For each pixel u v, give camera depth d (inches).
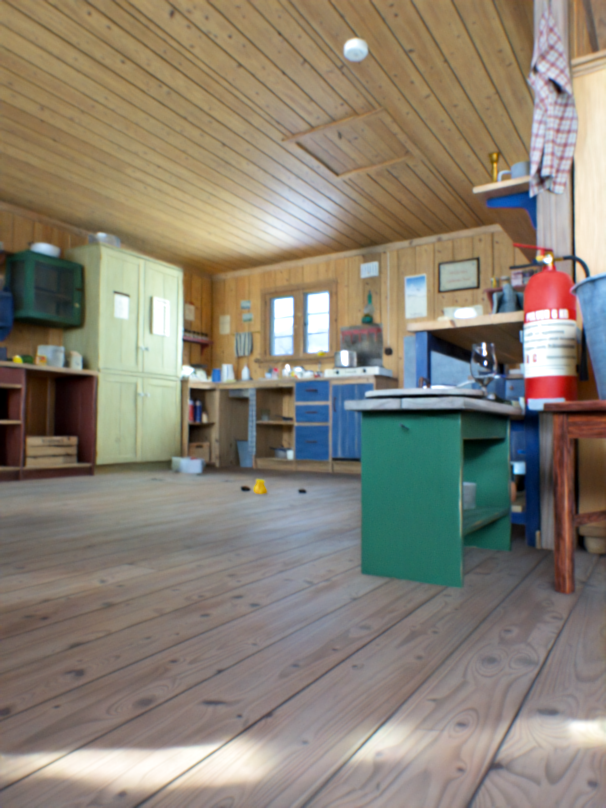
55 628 43.70
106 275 196.67
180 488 148.96
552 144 72.87
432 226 205.10
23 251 180.14
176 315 224.61
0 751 26.98
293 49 110.28
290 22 102.98
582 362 68.79
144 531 85.62
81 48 110.32
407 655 38.80
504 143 145.76
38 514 102.14
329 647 40.16
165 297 219.82
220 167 159.93
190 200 183.01
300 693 33.11
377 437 60.53
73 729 29.00
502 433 71.92
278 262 250.43
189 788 24.27
